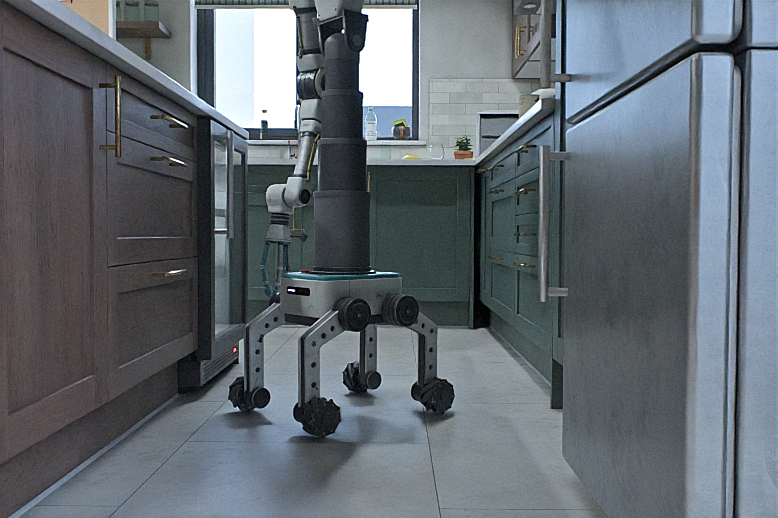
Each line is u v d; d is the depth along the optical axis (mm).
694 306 926
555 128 2226
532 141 2644
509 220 3169
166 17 4686
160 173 2022
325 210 2130
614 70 1247
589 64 1409
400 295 2122
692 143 924
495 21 4666
